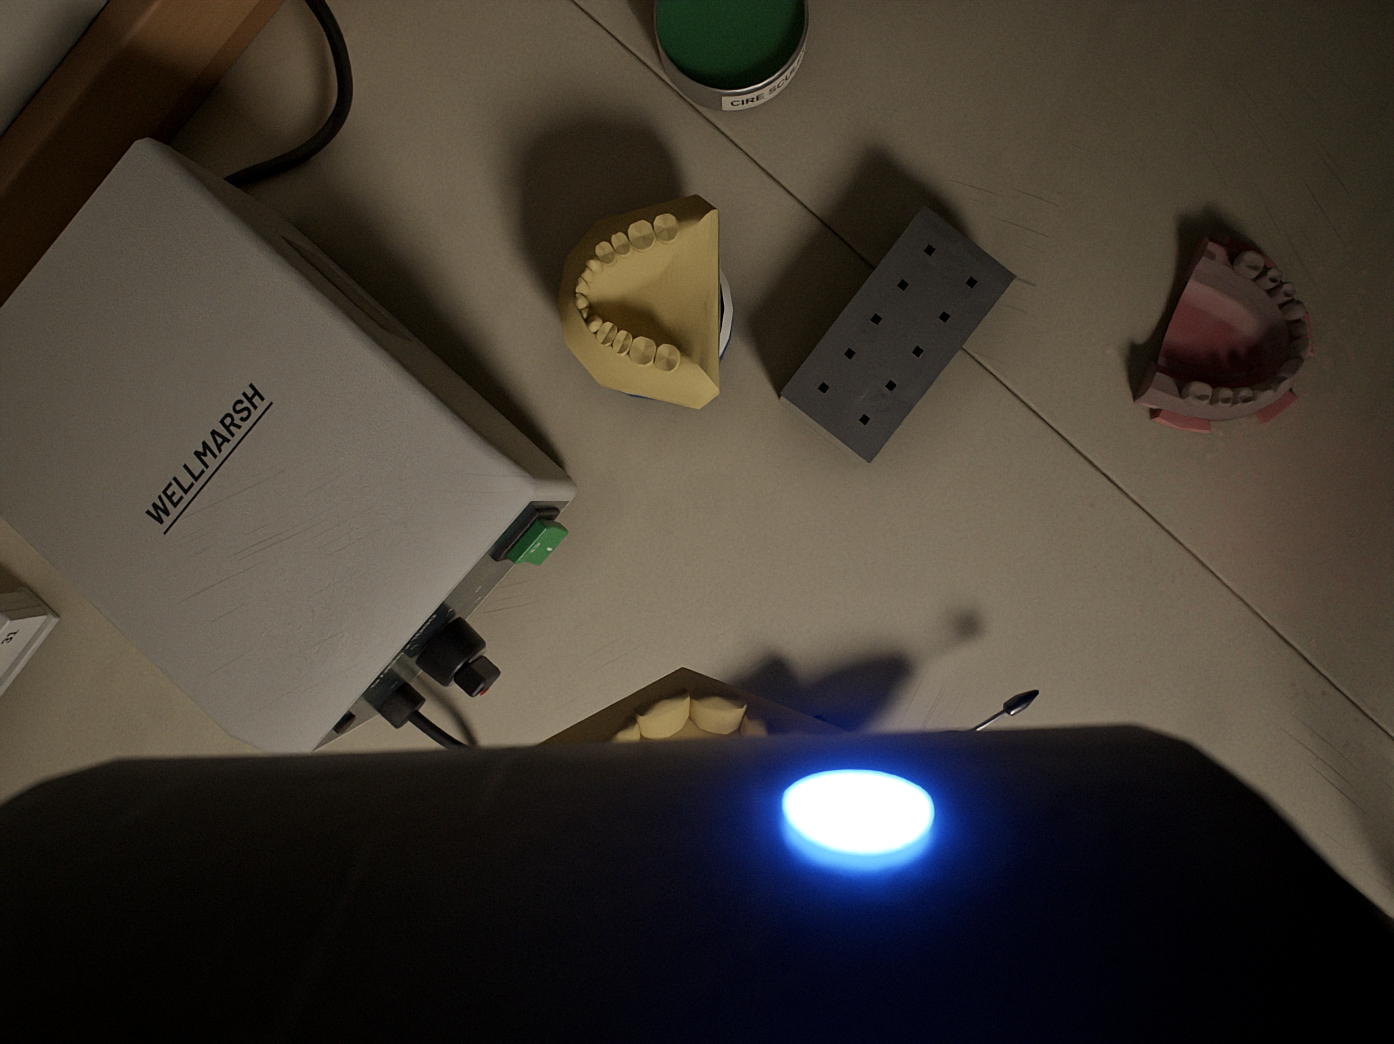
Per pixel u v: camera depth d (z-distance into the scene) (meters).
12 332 0.302
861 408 0.354
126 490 0.301
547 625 0.391
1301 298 0.367
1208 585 0.373
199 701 0.303
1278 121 0.365
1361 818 0.373
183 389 0.299
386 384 0.295
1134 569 0.375
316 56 0.389
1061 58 0.370
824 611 0.383
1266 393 0.351
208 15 0.362
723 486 0.384
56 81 0.345
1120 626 0.376
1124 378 0.373
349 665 0.308
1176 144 0.368
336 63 0.350
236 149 0.392
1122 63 0.368
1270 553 0.371
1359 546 0.369
